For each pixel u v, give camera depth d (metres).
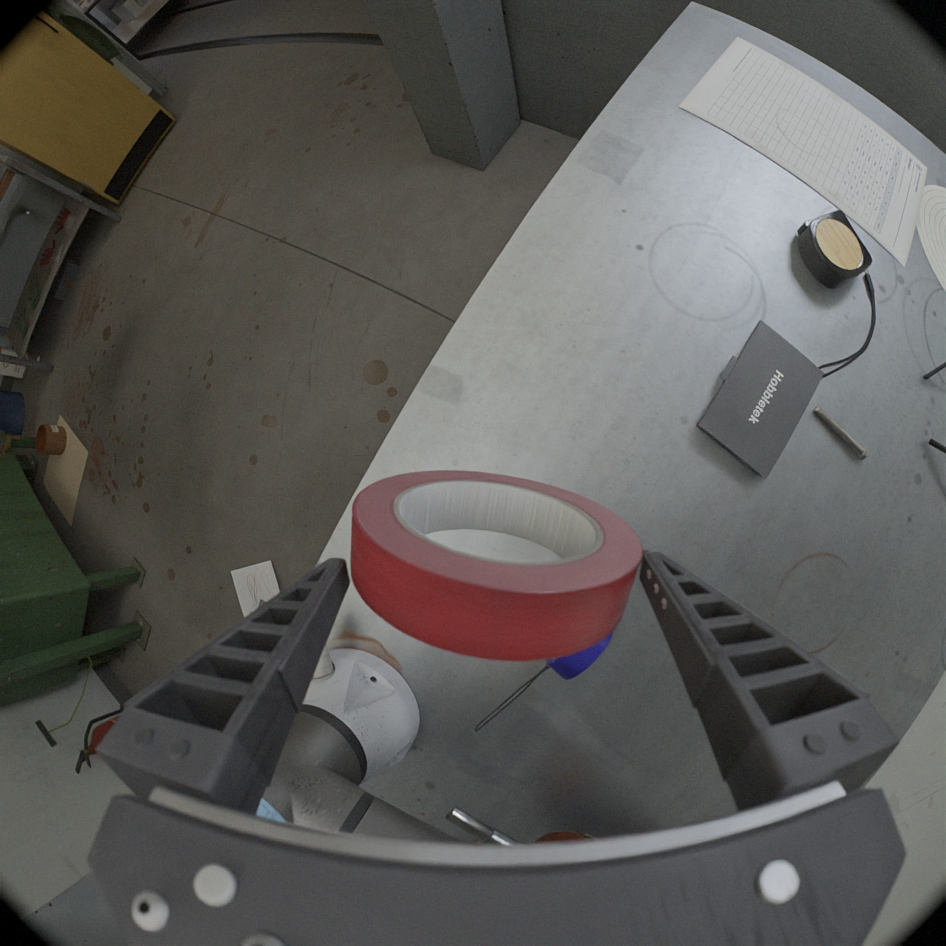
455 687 0.357
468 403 0.357
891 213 0.270
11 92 0.641
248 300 1.386
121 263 1.573
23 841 0.571
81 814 0.850
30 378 1.757
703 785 0.311
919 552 0.272
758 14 0.414
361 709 0.308
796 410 0.293
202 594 1.415
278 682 0.077
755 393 0.300
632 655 0.328
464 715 0.355
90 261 1.646
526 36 0.805
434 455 0.362
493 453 0.352
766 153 0.300
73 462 1.606
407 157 1.277
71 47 0.734
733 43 0.297
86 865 0.690
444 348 0.361
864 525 0.288
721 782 0.307
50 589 1.024
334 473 1.305
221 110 1.488
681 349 0.323
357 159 1.315
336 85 1.352
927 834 0.159
